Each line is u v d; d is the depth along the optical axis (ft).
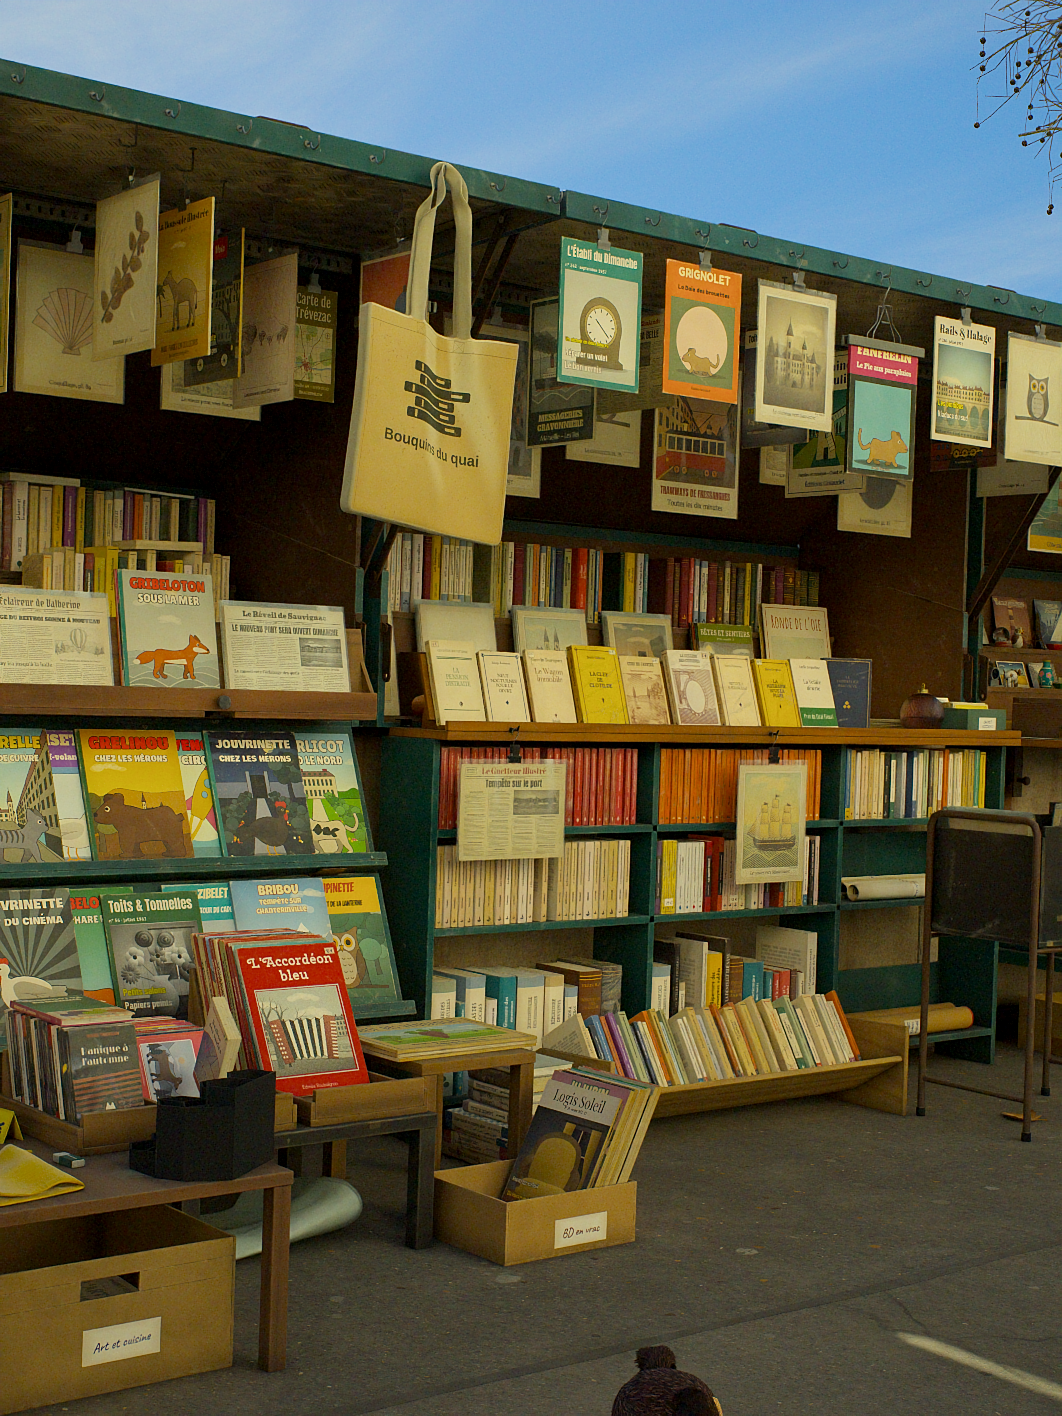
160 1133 9.387
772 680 16.586
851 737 16.753
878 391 14.747
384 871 14.748
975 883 15.636
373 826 15.131
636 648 18.098
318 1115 11.334
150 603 13.178
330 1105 11.382
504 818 14.431
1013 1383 9.797
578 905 15.192
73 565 14.377
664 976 15.769
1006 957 18.861
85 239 13.524
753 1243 12.120
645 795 15.684
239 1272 11.187
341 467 14.699
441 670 14.505
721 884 16.116
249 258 14.184
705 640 18.580
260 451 15.590
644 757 15.700
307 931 13.623
